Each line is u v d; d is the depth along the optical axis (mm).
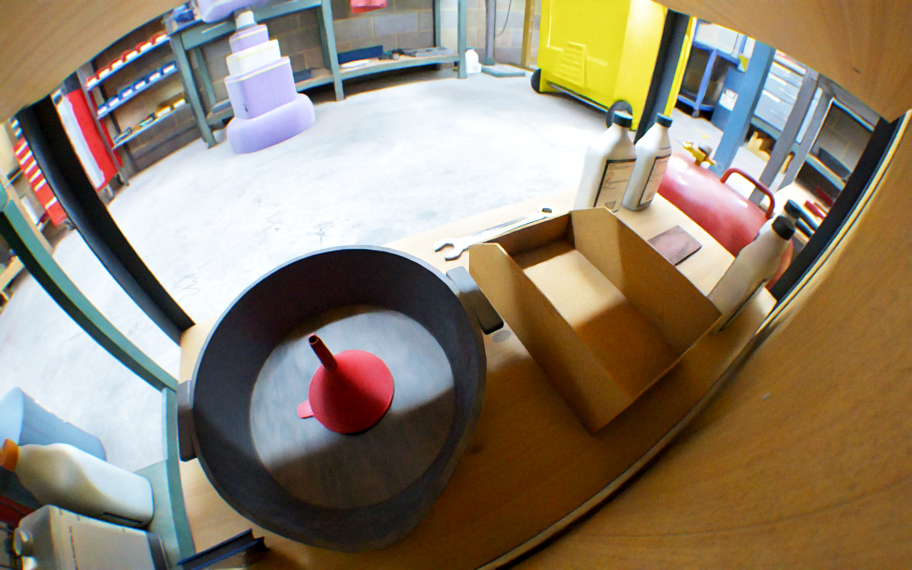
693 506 135
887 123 144
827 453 64
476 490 315
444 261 528
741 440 163
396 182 1091
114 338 324
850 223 294
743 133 936
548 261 528
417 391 384
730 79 1703
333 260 415
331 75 1703
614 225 446
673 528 129
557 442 349
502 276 406
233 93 1200
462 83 2077
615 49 1172
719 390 414
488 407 376
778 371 210
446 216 960
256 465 298
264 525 198
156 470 339
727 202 651
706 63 2070
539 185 1094
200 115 1365
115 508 212
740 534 75
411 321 448
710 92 2222
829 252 354
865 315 99
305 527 213
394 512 237
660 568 97
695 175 716
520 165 1188
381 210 981
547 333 358
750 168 1552
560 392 383
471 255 470
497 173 1138
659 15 1000
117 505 218
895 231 95
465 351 358
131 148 1416
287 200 1042
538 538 350
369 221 945
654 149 524
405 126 1458
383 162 1197
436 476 254
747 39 1530
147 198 1219
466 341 353
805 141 811
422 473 322
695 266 545
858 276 145
